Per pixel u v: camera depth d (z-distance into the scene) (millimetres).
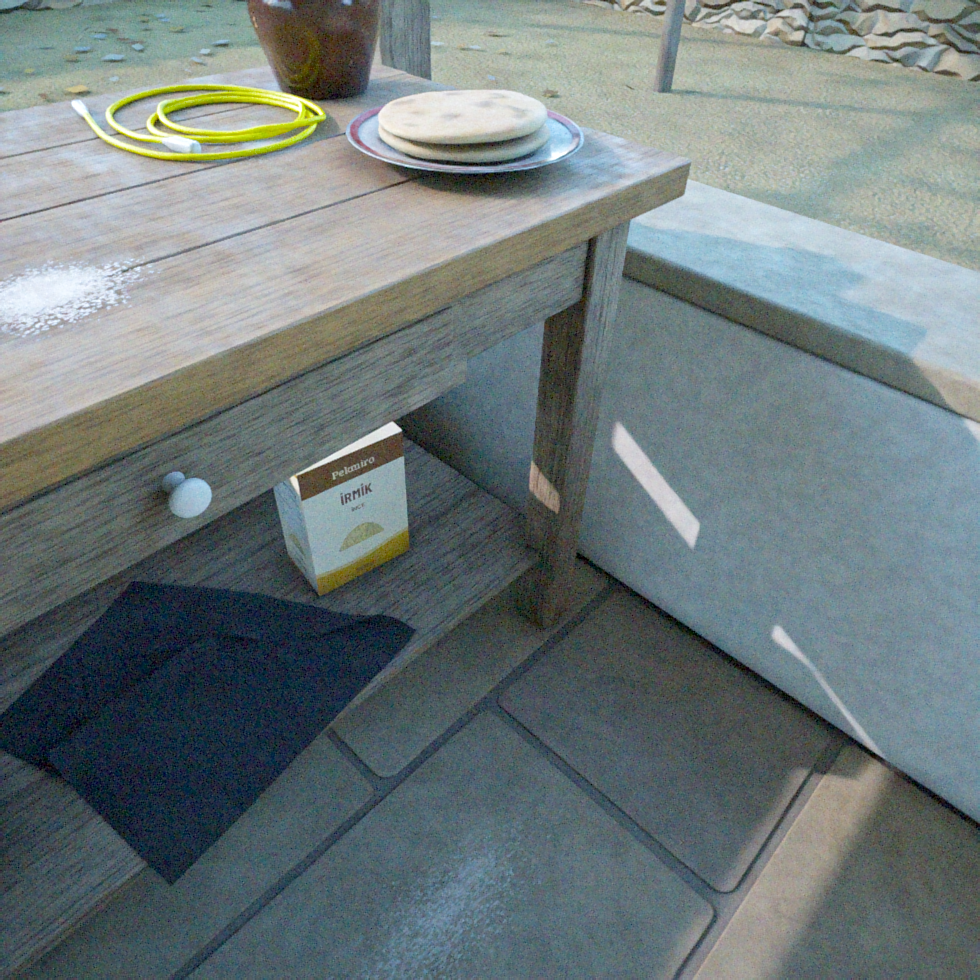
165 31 4623
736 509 1089
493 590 1118
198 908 942
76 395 441
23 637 1023
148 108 863
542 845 1014
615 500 1268
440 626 1061
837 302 901
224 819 857
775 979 905
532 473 1087
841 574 1014
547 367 957
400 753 1106
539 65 4294
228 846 1000
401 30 1268
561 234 687
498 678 1209
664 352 1045
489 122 711
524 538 1187
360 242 612
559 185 723
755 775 1100
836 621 1058
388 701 1170
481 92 797
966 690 963
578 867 994
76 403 435
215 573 1121
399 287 568
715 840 1027
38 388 445
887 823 1053
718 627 1238
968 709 974
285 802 1047
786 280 941
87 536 503
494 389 1356
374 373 631
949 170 3163
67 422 427
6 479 417
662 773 1097
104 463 488
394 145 733
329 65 876
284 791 1058
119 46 4297
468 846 1009
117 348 480
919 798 1082
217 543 1166
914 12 4396
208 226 625
